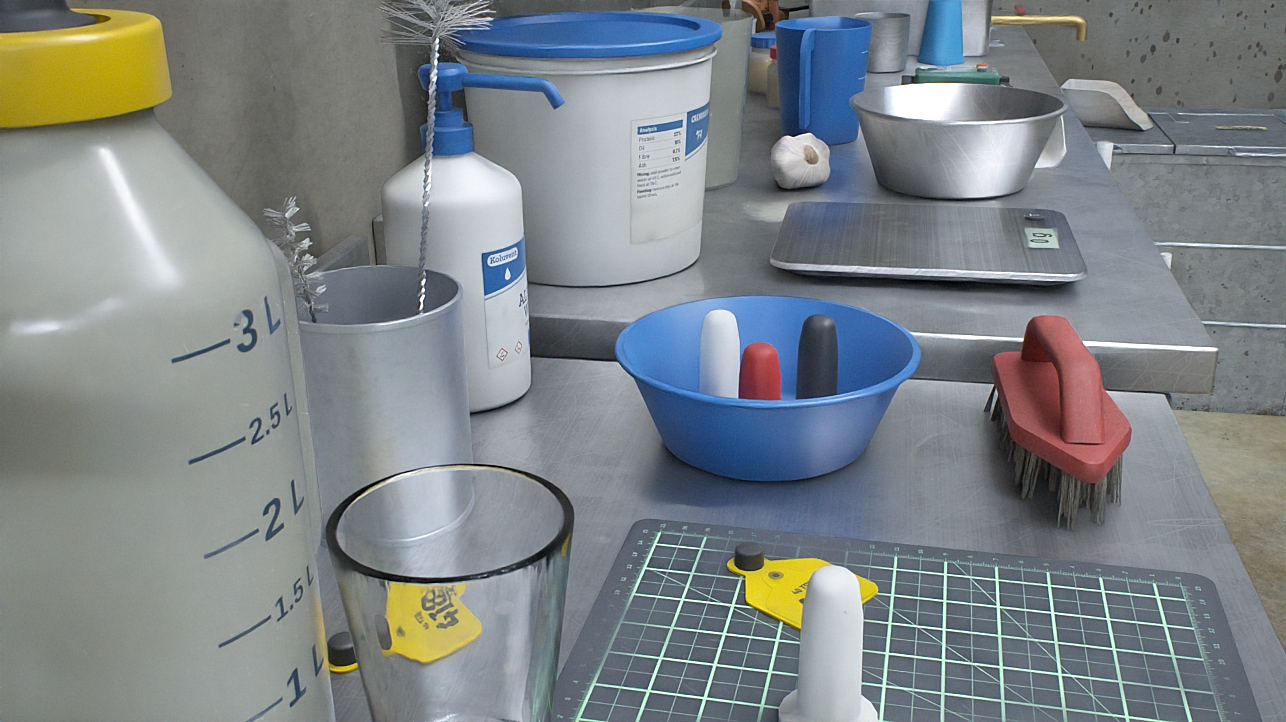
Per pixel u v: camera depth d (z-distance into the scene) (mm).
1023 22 2149
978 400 869
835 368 804
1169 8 3106
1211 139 2813
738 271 1076
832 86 1489
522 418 852
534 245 1037
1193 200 2809
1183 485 751
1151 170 2802
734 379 817
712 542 690
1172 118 3019
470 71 1021
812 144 1322
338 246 915
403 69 1029
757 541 691
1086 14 3146
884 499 739
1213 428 2892
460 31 1042
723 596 640
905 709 555
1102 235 1158
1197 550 682
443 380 680
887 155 1287
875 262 1034
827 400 710
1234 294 2867
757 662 588
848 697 527
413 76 1051
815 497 743
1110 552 681
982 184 1263
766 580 649
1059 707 555
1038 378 795
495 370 853
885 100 1392
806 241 1092
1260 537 2440
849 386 844
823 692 526
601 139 990
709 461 759
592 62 965
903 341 802
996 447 801
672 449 784
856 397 716
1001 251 1057
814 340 794
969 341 928
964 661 587
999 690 567
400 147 1032
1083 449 701
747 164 1439
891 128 1259
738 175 1392
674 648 599
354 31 933
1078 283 1033
